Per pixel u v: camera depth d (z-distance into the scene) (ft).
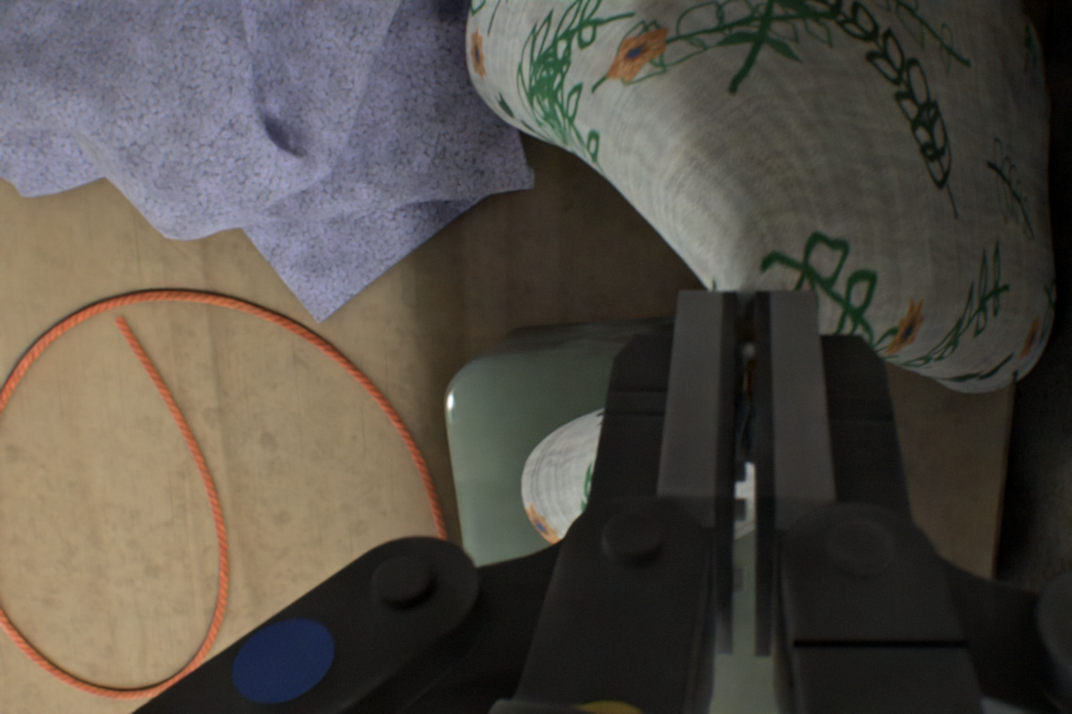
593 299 1.041
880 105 0.552
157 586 1.213
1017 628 0.267
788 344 0.357
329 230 1.058
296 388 1.122
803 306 0.375
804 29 0.555
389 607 0.271
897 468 0.320
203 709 0.252
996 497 1.017
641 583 0.271
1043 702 0.249
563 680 0.248
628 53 0.556
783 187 0.437
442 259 1.059
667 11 0.568
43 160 1.081
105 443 1.180
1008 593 0.277
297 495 1.152
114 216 1.112
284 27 0.928
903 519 0.280
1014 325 0.766
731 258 0.407
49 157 1.082
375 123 0.965
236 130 0.884
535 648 0.257
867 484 0.316
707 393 0.339
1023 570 1.061
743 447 0.394
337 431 1.125
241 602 1.198
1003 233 0.713
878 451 0.327
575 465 0.628
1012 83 0.780
